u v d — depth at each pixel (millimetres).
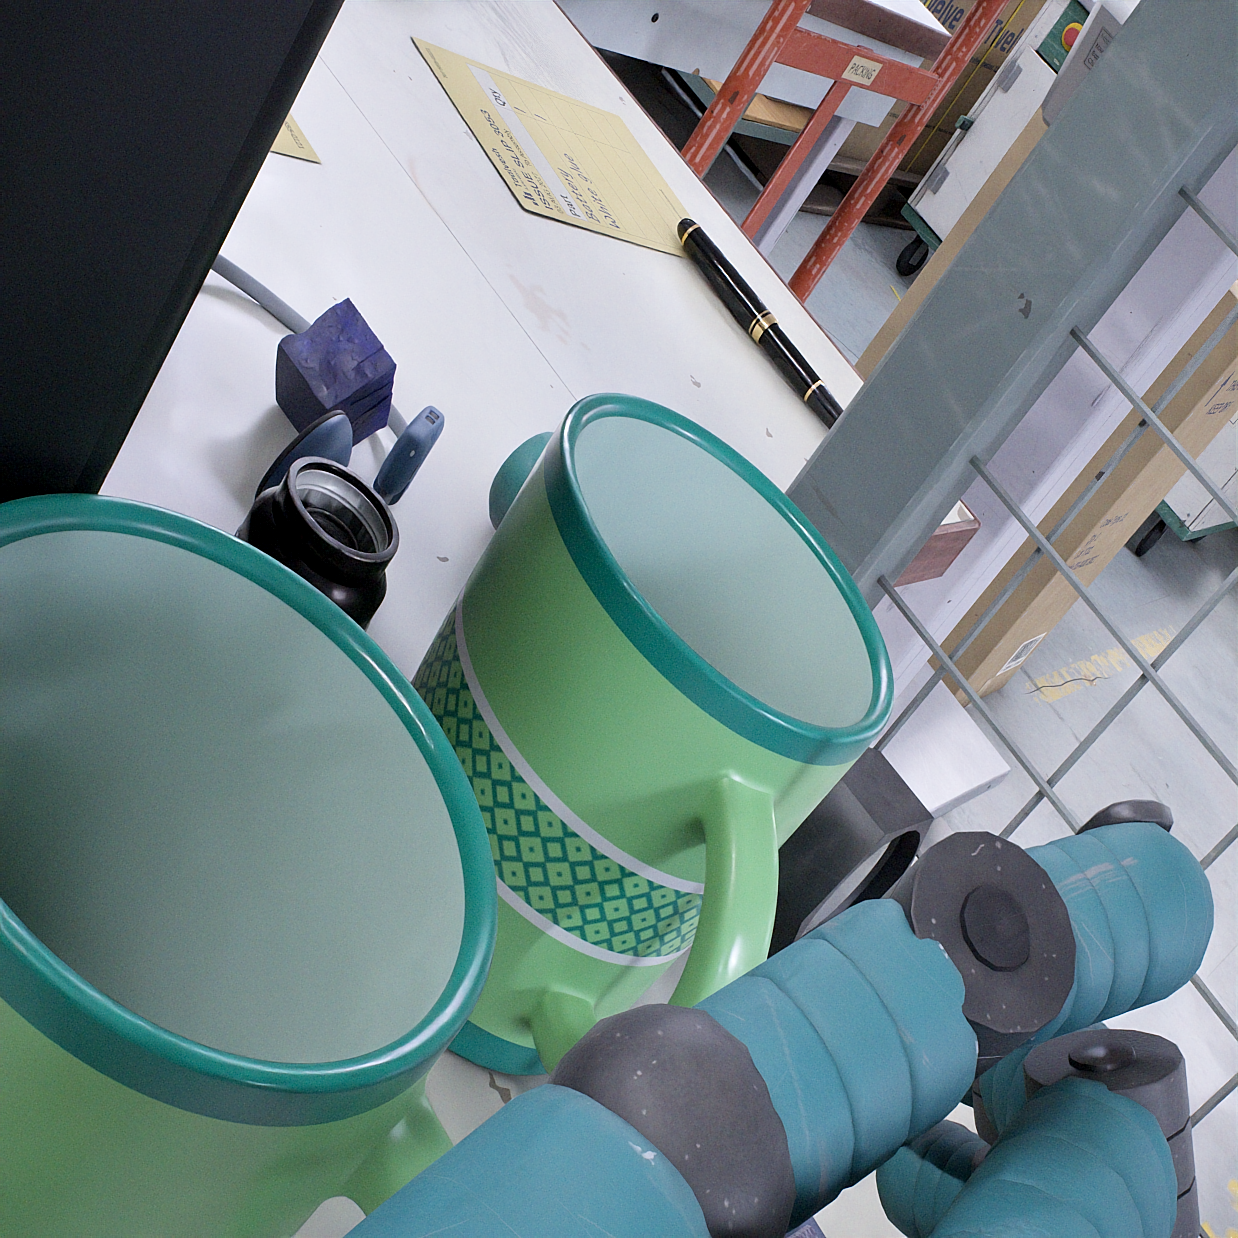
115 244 228
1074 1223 145
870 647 389
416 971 254
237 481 481
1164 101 525
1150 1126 162
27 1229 213
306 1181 225
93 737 276
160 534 259
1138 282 1690
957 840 157
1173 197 543
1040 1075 171
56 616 258
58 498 246
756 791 346
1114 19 1947
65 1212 212
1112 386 1714
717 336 782
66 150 217
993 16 1639
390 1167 229
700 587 418
